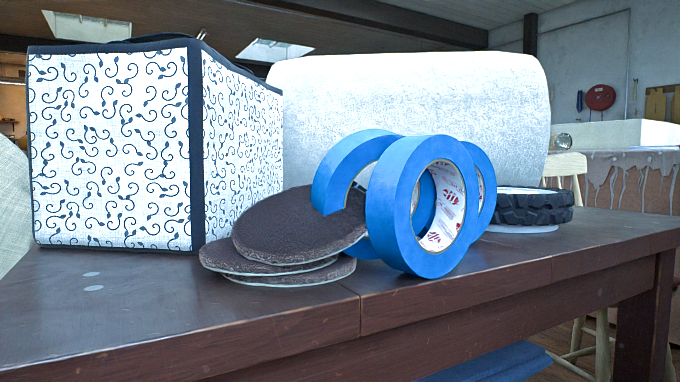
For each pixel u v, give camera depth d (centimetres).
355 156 32.1
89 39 697.8
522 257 38.9
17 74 857.5
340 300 27.1
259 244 30.1
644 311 65.2
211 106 40.4
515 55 73.1
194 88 37.9
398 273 33.4
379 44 717.7
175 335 21.6
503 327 43.5
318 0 475.5
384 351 34.9
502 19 582.3
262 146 55.8
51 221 41.1
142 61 39.0
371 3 514.8
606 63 481.2
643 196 171.3
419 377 37.4
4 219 81.9
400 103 69.0
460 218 34.6
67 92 40.1
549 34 544.4
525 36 562.1
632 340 66.9
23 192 86.7
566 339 175.4
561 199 51.0
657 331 64.2
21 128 868.6
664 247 54.6
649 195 169.4
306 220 32.4
